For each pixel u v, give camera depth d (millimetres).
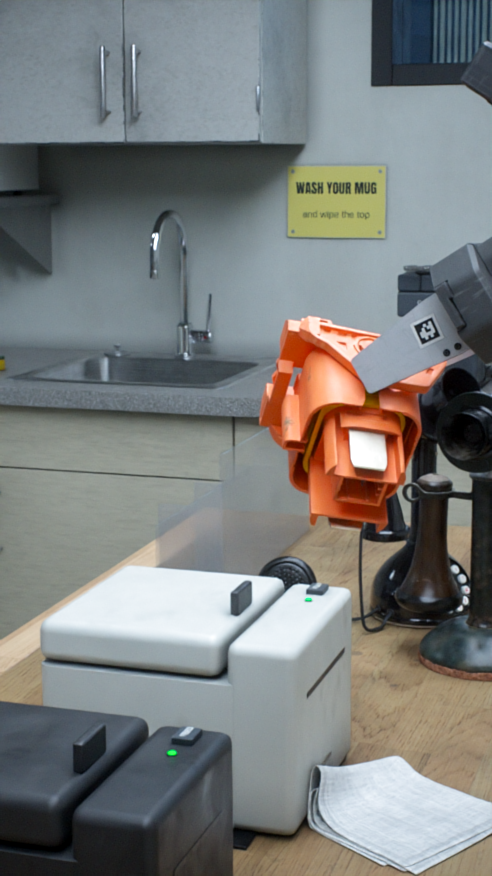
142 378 3619
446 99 3411
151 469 3153
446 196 3451
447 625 1461
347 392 760
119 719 950
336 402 754
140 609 1132
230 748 934
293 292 3606
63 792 844
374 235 3513
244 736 1070
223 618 1109
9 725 941
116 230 3720
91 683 1101
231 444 3086
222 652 1072
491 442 1368
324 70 3486
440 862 1045
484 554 1433
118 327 3765
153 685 1086
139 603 1147
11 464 3255
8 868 847
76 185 3732
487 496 1422
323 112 3505
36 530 3265
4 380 3269
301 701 1070
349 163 3507
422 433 1538
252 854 1058
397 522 1545
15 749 903
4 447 3252
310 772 1105
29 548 3278
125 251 3723
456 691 1379
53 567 3268
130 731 934
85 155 3710
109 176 3700
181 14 3182
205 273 3668
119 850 822
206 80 3191
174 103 3222
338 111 3493
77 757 867
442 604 1449
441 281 712
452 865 1040
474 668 1406
